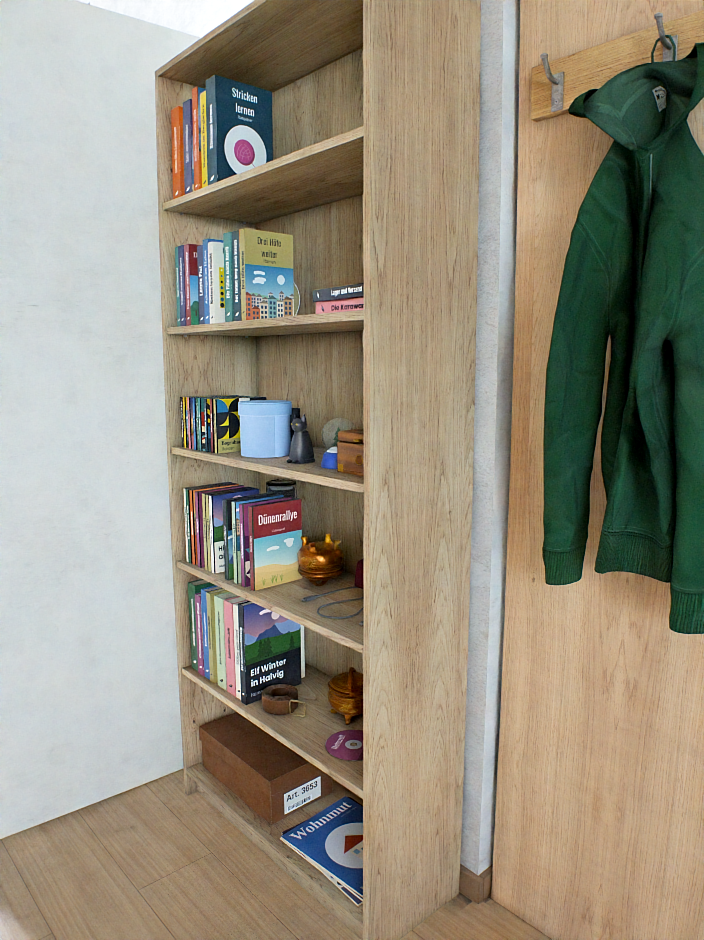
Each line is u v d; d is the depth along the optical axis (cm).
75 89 154.2
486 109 124.1
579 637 123.6
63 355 160.2
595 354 105.9
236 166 147.6
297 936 136.5
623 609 116.6
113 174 162.4
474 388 130.6
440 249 119.9
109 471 170.8
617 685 118.8
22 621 161.1
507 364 131.0
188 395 170.2
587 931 128.1
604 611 119.3
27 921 138.7
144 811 176.3
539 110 116.2
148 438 176.4
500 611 139.0
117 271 166.0
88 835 166.5
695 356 90.8
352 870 141.4
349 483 119.3
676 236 90.1
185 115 151.6
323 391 163.5
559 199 117.4
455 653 136.2
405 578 123.5
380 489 116.6
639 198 99.3
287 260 147.0
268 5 123.9
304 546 152.1
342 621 132.4
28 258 152.5
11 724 161.9
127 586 177.4
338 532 164.8
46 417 159.4
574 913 130.0
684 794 111.1
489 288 128.2
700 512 91.4
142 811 176.3
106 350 166.7
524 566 131.3
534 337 124.3
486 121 124.4
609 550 101.6
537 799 134.3
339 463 128.7
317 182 136.3
